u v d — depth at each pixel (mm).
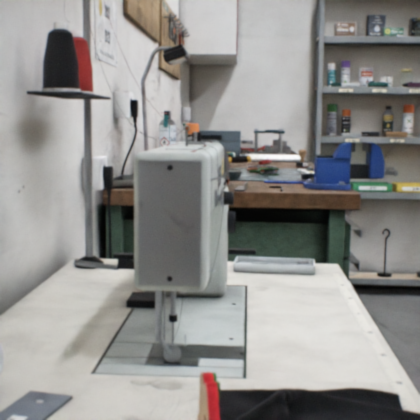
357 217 4688
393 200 4659
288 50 4572
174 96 3729
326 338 985
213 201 903
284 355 911
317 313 1115
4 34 1135
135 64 2439
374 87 4340
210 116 4657
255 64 4596
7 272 1171
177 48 2172
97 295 1214
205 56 4031
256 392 739
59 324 1039
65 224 1539
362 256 4720
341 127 4535
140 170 818
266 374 842
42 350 921
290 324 1052
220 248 1187
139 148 2564
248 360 891
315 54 4535
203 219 824
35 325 1033
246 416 650
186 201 820
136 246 834
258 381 819
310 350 932
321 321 1070
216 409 572
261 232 1874
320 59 4329
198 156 815
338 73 4573
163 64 3104
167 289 839
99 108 1866
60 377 824
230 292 1246
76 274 1379
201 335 993
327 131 4525
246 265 1412
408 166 4625
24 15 1234
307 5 4529
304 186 1924
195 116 4663
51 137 1417
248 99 4628
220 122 4659
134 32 2406
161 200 821
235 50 3874
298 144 4648
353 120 4607
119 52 2137
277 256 1880
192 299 1194
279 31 4560
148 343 958
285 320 1073
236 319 1076
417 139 4366
